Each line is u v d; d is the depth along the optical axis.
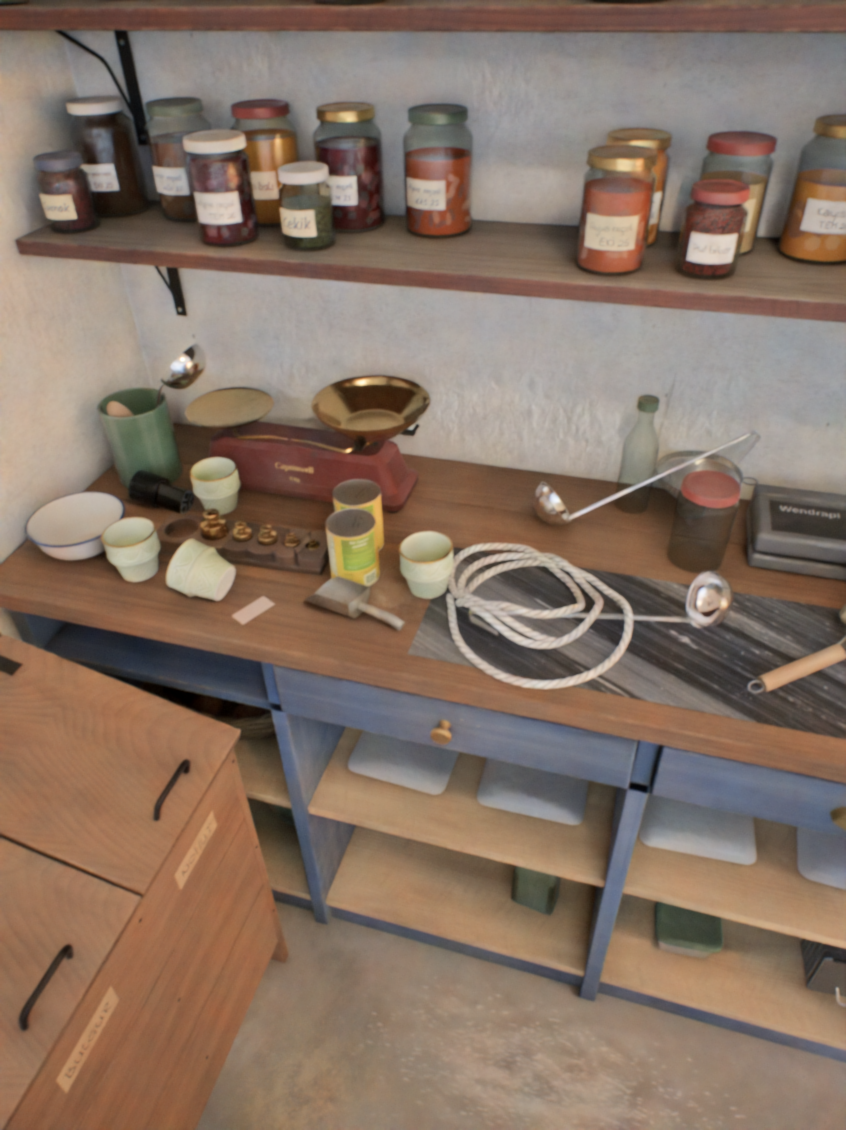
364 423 1.362
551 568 1.240
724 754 1.003
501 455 1.499
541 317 1.316
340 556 1.193
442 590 1.208
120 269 1.483
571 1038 1.531
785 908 1.291
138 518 1.259
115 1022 1.032
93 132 1.217
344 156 1.131
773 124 1.065
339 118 1.107
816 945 1.568
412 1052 1.518
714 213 0.963
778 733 0.994
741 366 1.270
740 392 1.296
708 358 1.278
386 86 1.171
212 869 1.241
